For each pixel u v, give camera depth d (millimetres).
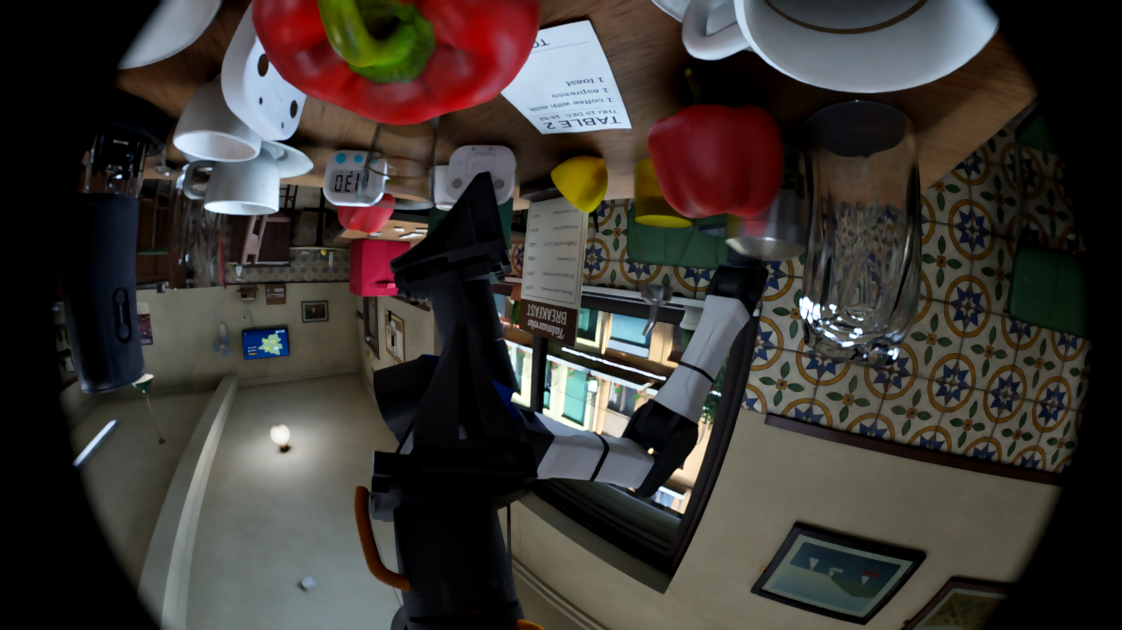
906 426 421
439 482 103
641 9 78
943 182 315
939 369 366
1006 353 219
